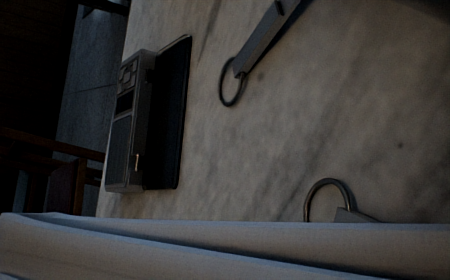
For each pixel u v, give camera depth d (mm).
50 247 133
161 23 393
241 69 261
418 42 171
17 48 4031
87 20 3901
